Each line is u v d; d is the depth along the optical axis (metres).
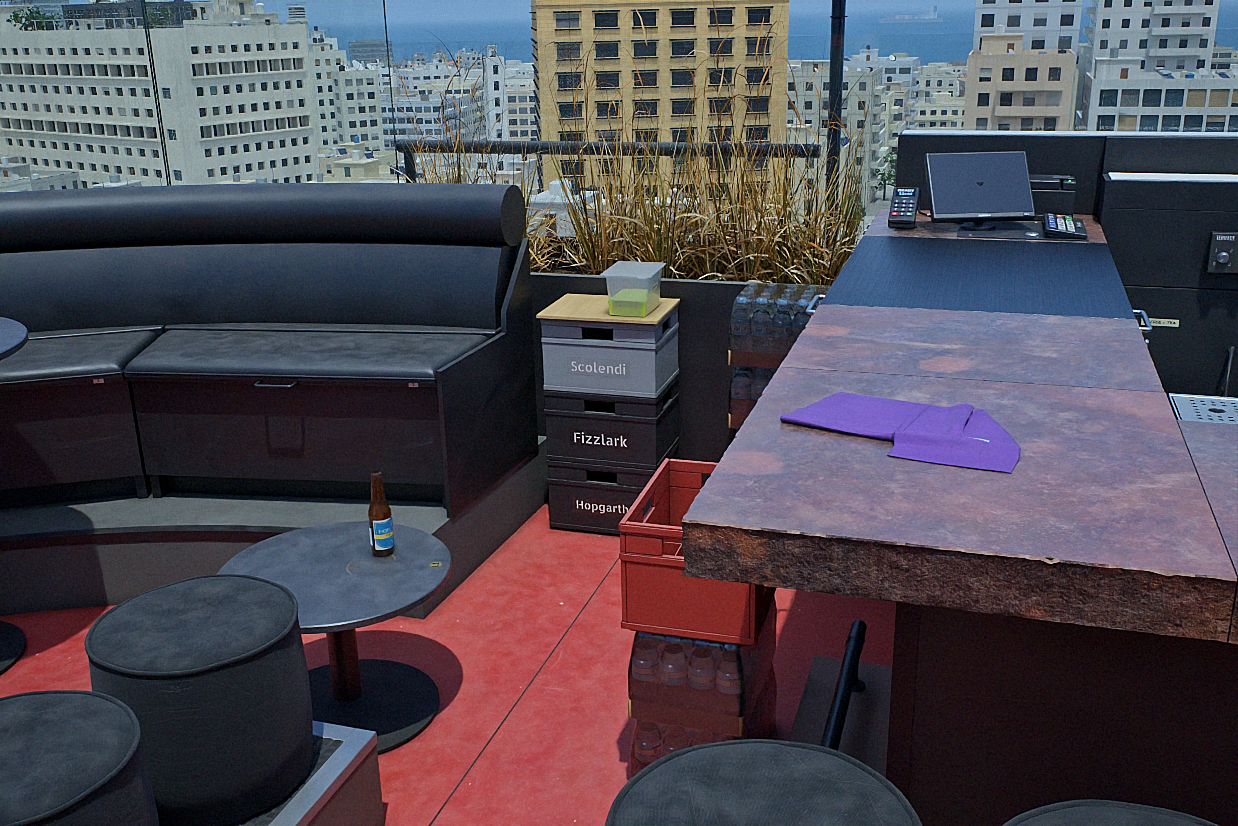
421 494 3.872
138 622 2.360
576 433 4.096
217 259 4.161
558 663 3.375
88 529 3.722
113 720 2.038
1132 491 1.674
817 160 3.946
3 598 3.711
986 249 3.330
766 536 1.591
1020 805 1.909
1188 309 3.655
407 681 3.263
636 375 3.958
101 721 2.030
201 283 4.156
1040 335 2.463
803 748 1.662
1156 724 1.796
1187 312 3.658
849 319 2.624
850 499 1.670
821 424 1.942
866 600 3.690
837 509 1.638
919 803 1.965
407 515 3.774
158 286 4.151
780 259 4.129
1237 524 1.562
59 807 1.828
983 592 1.522
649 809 1.519
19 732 2.009
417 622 3.622
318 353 3.764
